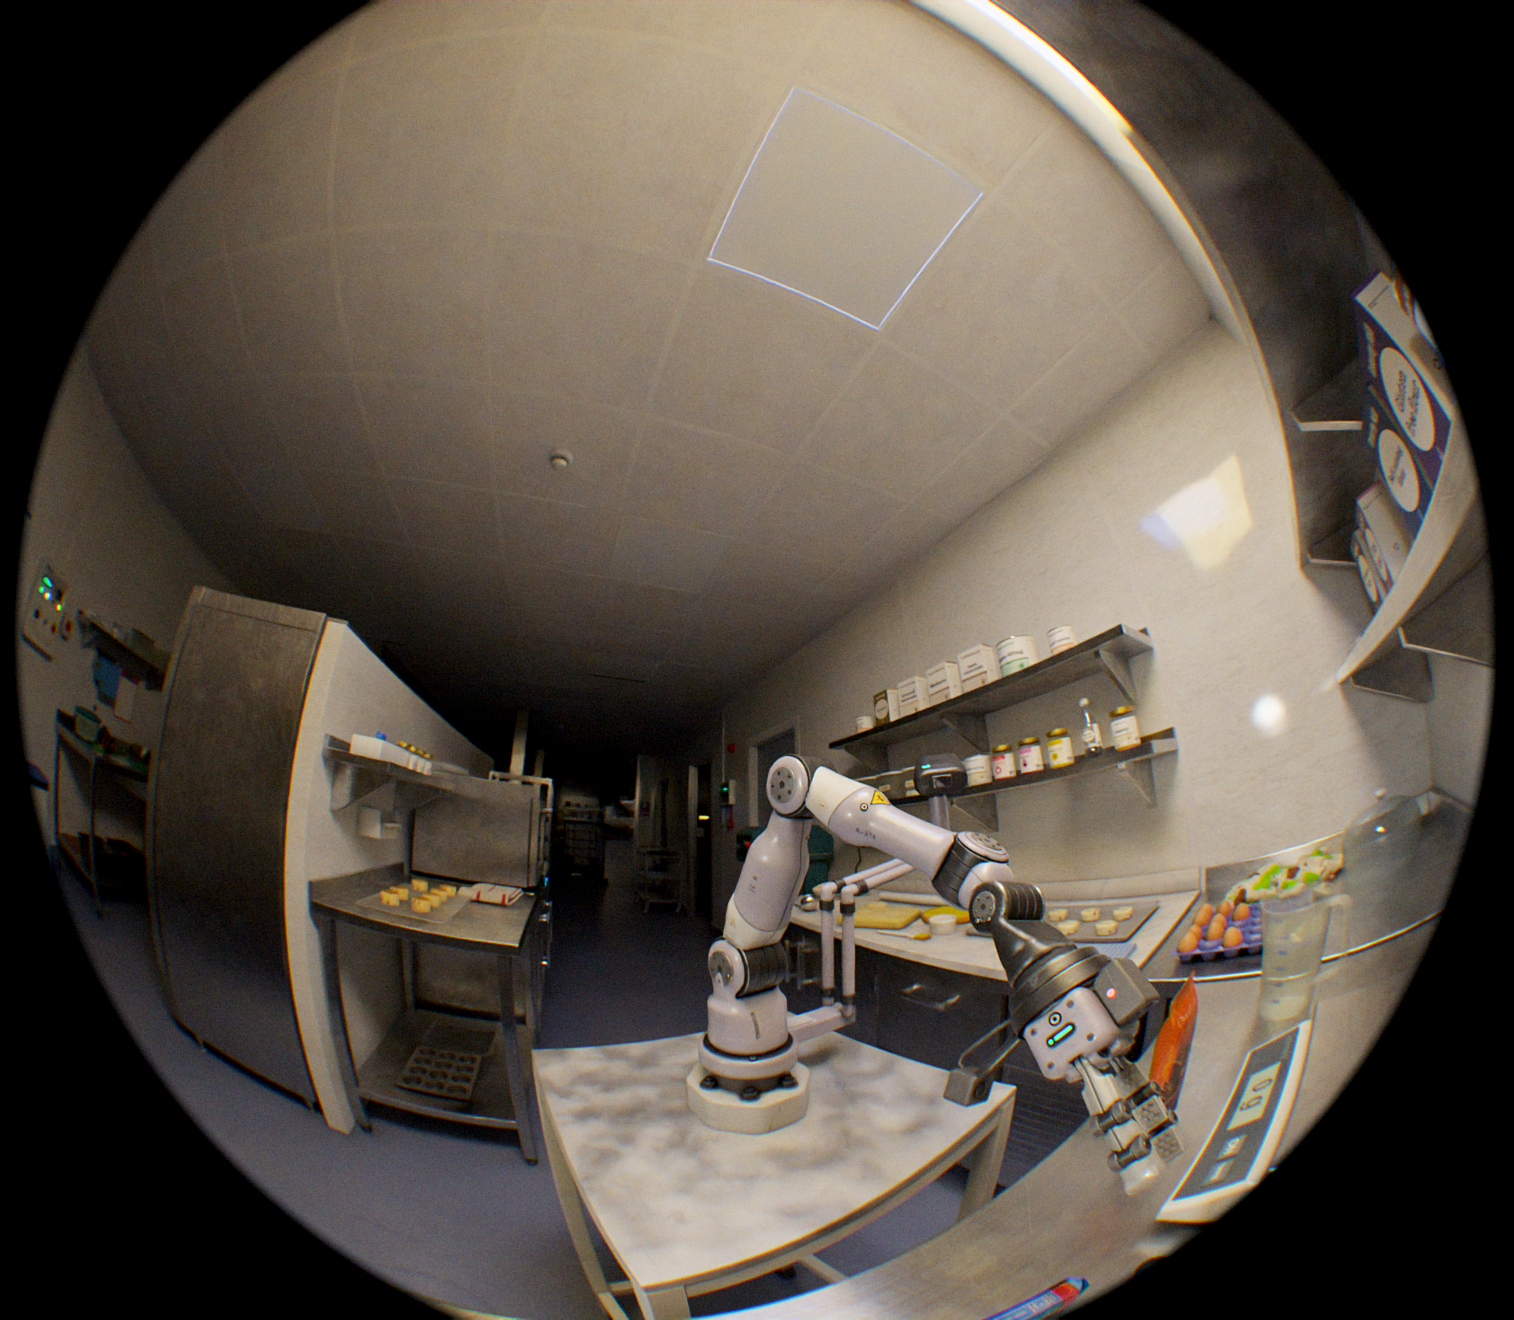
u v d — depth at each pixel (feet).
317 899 2.337
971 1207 0.597
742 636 10.518
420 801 4.949
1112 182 1.563
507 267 2.761
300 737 2.748
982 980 2.482
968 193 2.200
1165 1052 0.444
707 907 18.198
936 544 7.077
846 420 4.811
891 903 5.514
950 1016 2.669
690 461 5.429
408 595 8.178
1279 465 1.987
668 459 5.377
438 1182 1.060
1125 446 3.852
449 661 12.024
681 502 6.165
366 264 2.148
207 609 2.408
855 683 8.820
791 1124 0.967
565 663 12.120
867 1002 3.623
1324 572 1.611
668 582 8.223
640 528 6.696
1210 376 2.580
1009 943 0.652
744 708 14.318
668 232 2.734
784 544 7.162
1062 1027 0.422
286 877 2.163
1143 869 3.039
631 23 0.836
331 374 3.121
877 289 3.260
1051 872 4.103
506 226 2.372
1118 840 3.431
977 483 5.666
